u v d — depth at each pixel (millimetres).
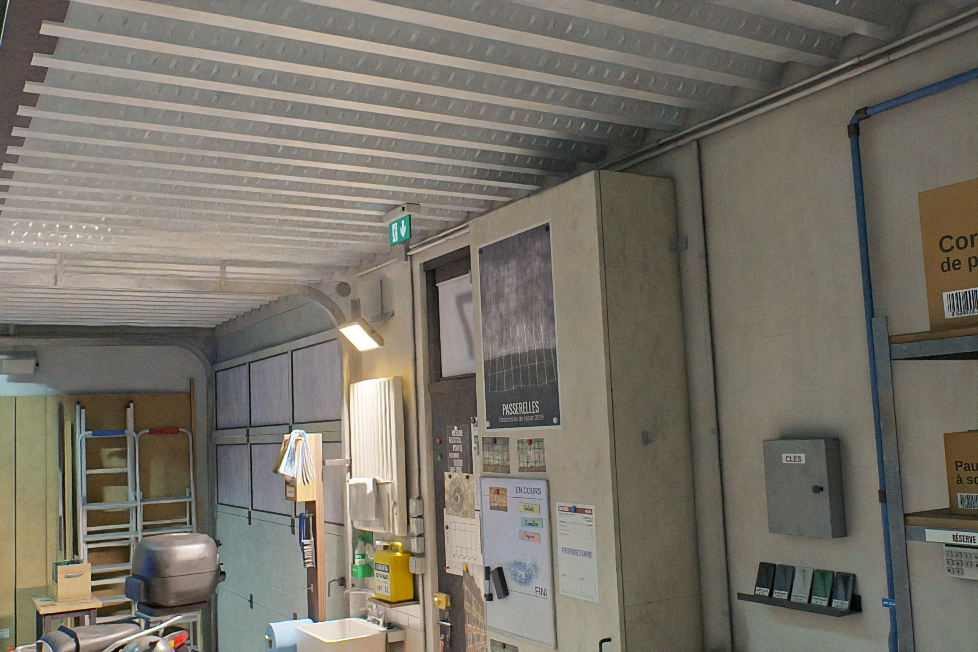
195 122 2926
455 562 4432
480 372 3576
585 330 3013
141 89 2647
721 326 2958
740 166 2899
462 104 2926
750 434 2848
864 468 2500
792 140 2725
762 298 2815
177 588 5098
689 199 3091
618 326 2966
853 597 2517
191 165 3330
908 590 1876
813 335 2651
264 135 3042
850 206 2550
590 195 3001
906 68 2408
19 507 7170
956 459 1874
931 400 2336
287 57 2440
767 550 2783
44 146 3086
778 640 2741
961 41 2280
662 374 3034
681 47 2560
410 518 4714
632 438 2945
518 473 3338
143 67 2457
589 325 2995
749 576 2842
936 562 2317
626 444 2930
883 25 2372
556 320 3151
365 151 3248
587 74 2665
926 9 2361
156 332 7884
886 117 2457
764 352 2805
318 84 2692
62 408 7417
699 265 3046
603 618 2911
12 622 7021
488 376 3524
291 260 5218
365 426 5111
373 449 5011
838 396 2575
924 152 2362
